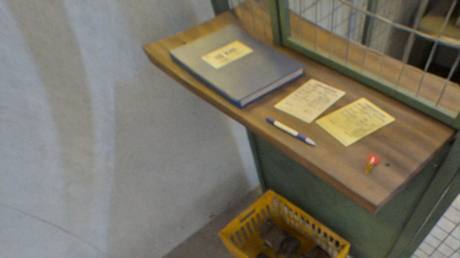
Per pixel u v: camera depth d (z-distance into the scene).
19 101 0.794
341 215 1.172
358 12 1.412
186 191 1.324
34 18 0.758
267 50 0.697
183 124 1.086
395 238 1.006
